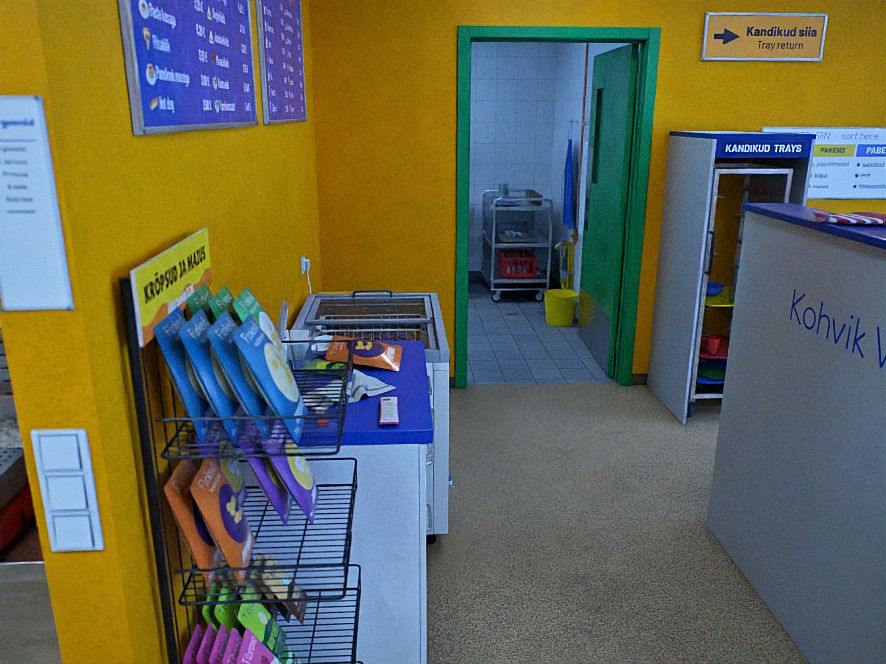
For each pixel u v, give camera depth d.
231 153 2.037
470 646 2.359
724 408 2.865
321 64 3.971
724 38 4.044
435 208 4.238
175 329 1.332
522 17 3.962
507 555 2.846
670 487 3.368
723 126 4.199
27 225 1.022
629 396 4.453
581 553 2.860
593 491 3.331
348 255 4.288
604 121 4.808
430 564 2.788
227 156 1.989
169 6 1.458
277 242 2.779
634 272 4.411
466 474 3.484
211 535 1.401
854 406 2.040
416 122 4.090
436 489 2.792
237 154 2.113
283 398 1.323
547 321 5.967
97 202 1.129
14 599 1.321
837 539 2.129
